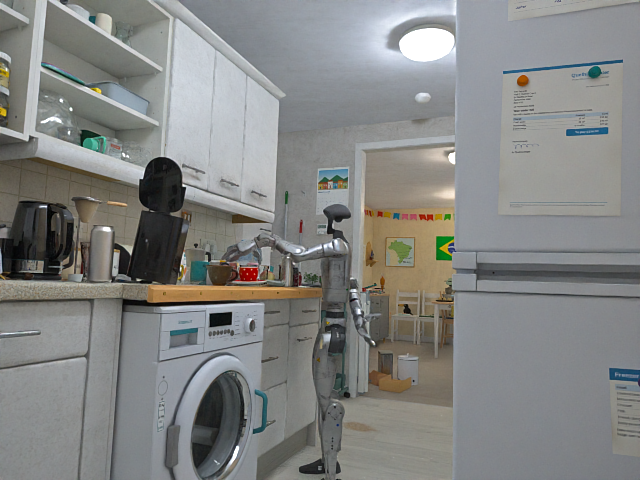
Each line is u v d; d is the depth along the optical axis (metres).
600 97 0.896
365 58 2.936
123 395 1.343
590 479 0.842
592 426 0.849
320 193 4.224
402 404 3.745
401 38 2.636
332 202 4.170
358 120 4.041
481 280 0.943
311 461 2.474
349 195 4.124
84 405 1.252
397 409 3.587
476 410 0.924
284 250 2.143
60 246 1.457
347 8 2.413
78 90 1.660
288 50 2.869
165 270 1.515
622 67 0.887
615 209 0.867
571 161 0.904
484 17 0.994
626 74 0.884
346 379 3.970
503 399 0.908
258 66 3.096
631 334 0.840
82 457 1.239
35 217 1.469
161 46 2.057
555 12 0.941
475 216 0.960
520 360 0.903
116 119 1.951
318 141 4.290
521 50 0.959
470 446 0.922
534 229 0.917
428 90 3.378
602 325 0.858
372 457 2.563
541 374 0.888
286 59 2.985
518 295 0.918
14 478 1.070
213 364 1.507
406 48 2.646
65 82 1.596
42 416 1.134
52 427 1.158
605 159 0.882
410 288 8.324
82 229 1.958
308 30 2.635
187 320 1.424
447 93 3.419
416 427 3.142
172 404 1.364
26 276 1.243
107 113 1.883
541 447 0.876
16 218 1.471
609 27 0.902
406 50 2.664
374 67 3.052
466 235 0.963
